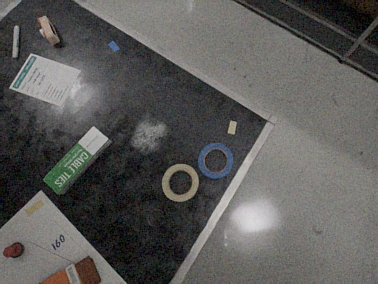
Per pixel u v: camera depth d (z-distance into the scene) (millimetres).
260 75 2153
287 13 2122
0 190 1041
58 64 1225
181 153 1131
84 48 1259
